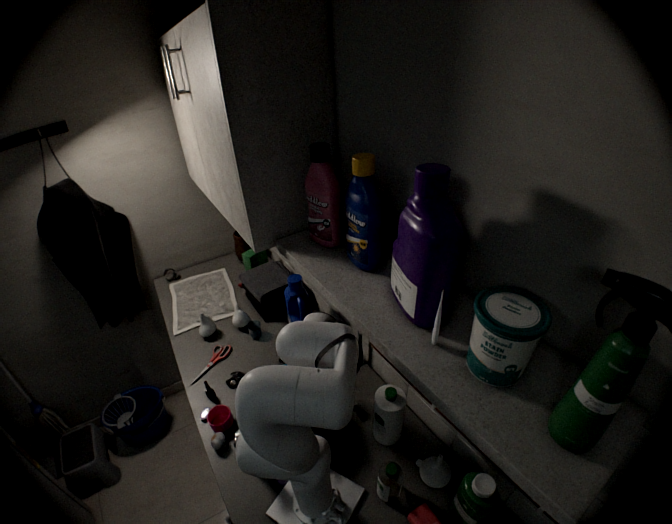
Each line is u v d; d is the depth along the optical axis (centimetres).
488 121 52.8
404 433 99.4
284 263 173.0
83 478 153.8
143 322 186.2
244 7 65.6
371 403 109.1
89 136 133.8
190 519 152.1
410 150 70.4
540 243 52.1
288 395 45.1
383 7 62.0
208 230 184.2
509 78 47.0
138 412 199.9
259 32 69.7
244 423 45.2
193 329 143.8
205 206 177.4
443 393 50.2
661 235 36.2
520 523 74.2
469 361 52.8
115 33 121.8
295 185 92.1
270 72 75.0
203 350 133.1
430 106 61.8
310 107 84.3
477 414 46.7
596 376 34.9
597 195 42.1
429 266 54.1
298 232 99.7
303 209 97.0
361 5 66.7
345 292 72.6
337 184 80.3
